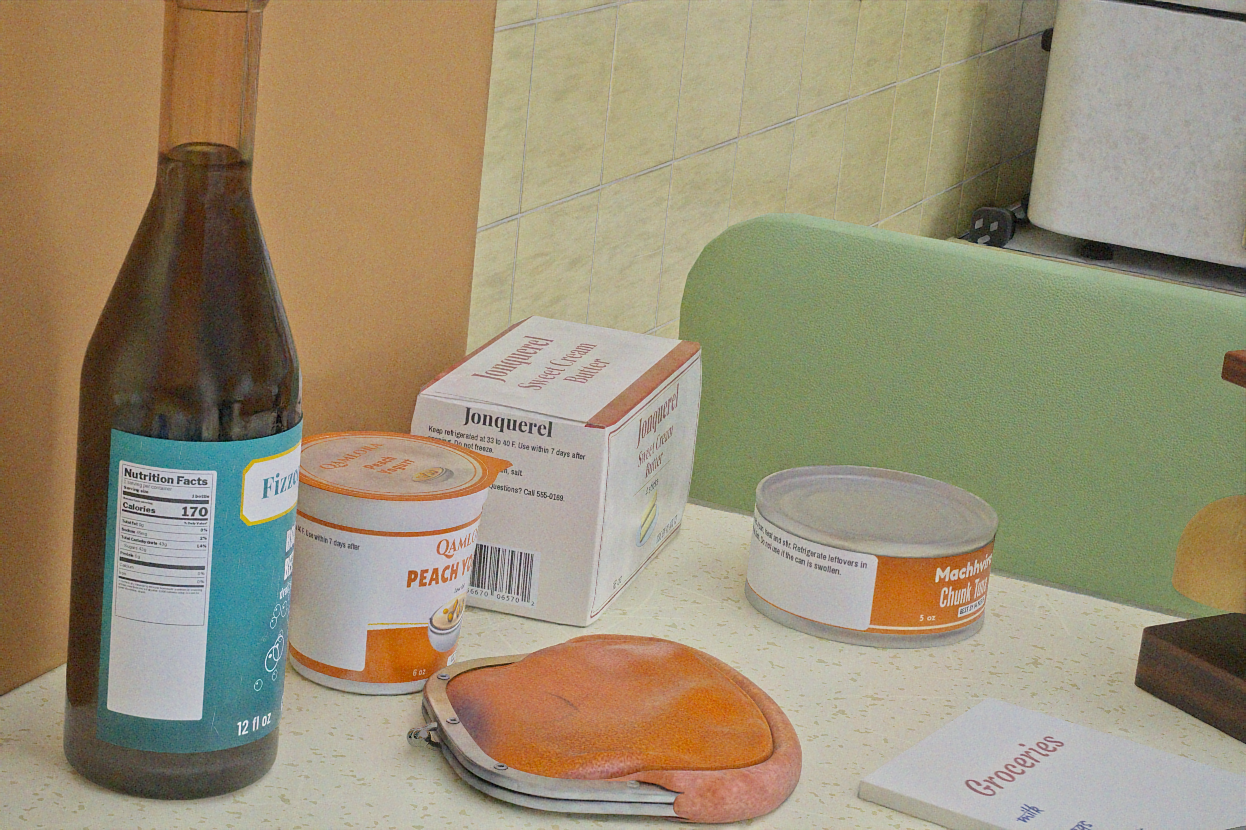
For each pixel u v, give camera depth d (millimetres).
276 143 901
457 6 1002
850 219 2105
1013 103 2464
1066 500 1240
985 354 1236
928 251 1241
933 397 1252
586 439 912
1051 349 1222
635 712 826
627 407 933
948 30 2238
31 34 769
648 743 806
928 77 2214
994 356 1234
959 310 1236
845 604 939
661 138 1726
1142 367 1207
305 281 938
